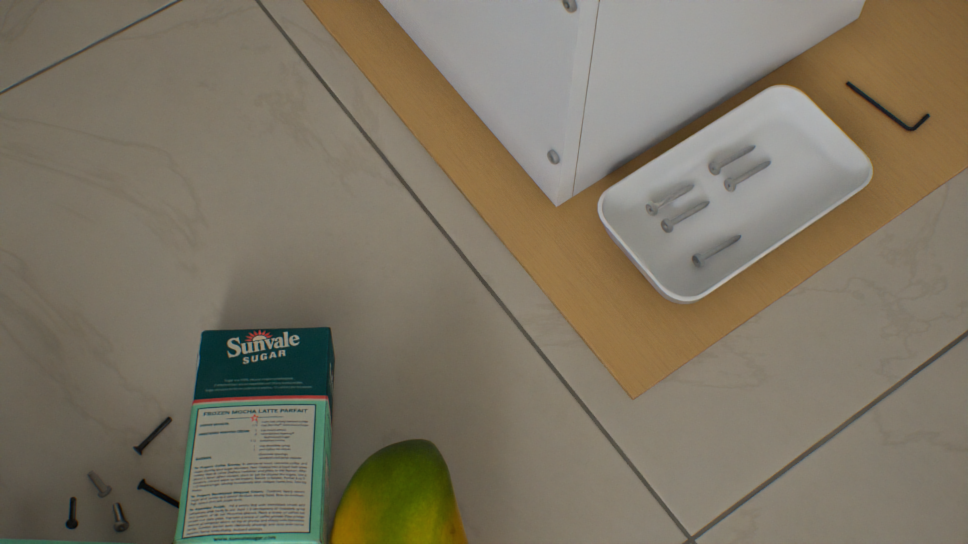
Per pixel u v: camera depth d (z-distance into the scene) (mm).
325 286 950
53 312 937
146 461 885
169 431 895
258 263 958
